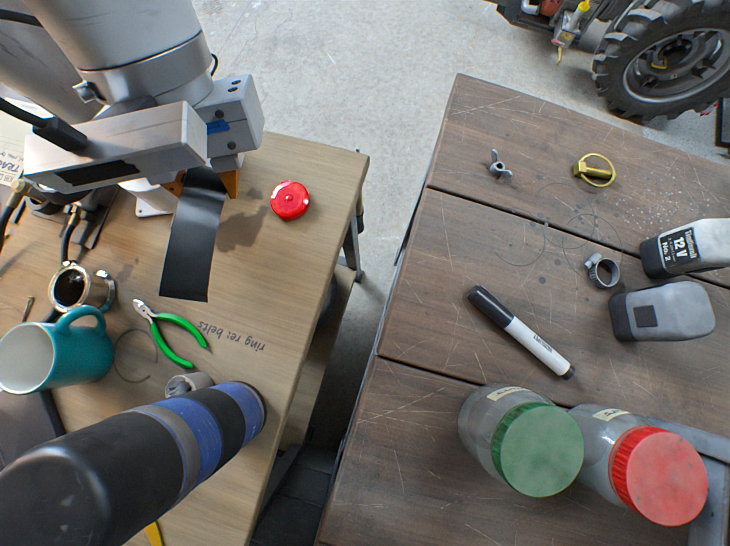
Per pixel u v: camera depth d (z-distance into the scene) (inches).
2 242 15.55
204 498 14.54
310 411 36.92
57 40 5.63
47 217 17.15
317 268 16.78
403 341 13.03
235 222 17.22
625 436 9.29
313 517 25.57
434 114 53.22
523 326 12.52
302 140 18.17
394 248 48.74
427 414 12.49
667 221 14.09
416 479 12.00
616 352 12.92
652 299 10.74
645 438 8.62
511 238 13.85
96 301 15.44
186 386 14.51
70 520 5.19
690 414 12.39
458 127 14.87
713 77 42.32
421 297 13.36
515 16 53.76
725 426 12.29
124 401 15.38
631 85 48.59
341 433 43.78
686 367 12.78
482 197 14.20
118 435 6.59
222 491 14.62
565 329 13.12
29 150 5.48
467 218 14.01
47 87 8.74
